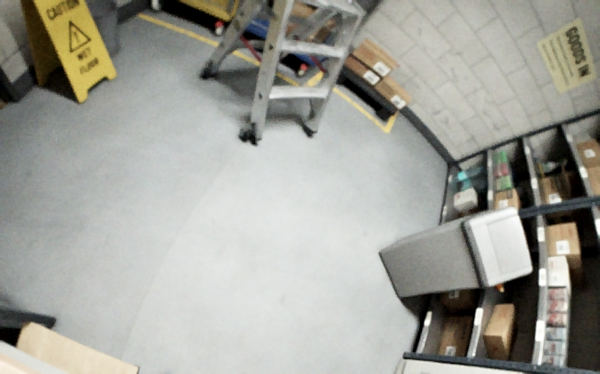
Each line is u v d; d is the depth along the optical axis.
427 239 1.119
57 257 0.668
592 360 0.873
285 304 1.211
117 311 0.851
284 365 1.250
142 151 0.743
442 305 1.614
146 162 0.769
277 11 0.310
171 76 0.656
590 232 0.900
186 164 0.863
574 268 0.881
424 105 1.274
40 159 0.480
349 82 1.168
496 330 1.185
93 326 0.806
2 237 0.485
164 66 0.610
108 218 0.753
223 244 1.026
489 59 0.605
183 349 1.011
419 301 1.686
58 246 0.660
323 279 1.293
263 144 1.012
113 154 0.676
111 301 0.831
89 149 0.604
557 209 0.837
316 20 0.455
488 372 1.063
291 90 0.748
